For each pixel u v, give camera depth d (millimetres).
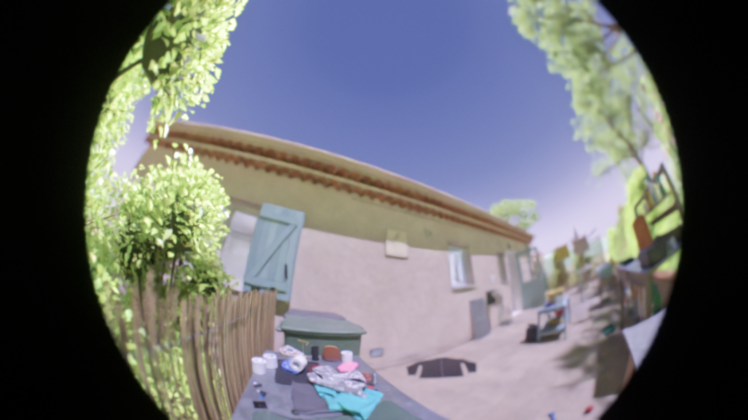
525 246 5699
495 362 1277
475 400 669
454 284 3189
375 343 1819
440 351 2113
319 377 372
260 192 1990
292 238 1893
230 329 285
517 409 331
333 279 2007
